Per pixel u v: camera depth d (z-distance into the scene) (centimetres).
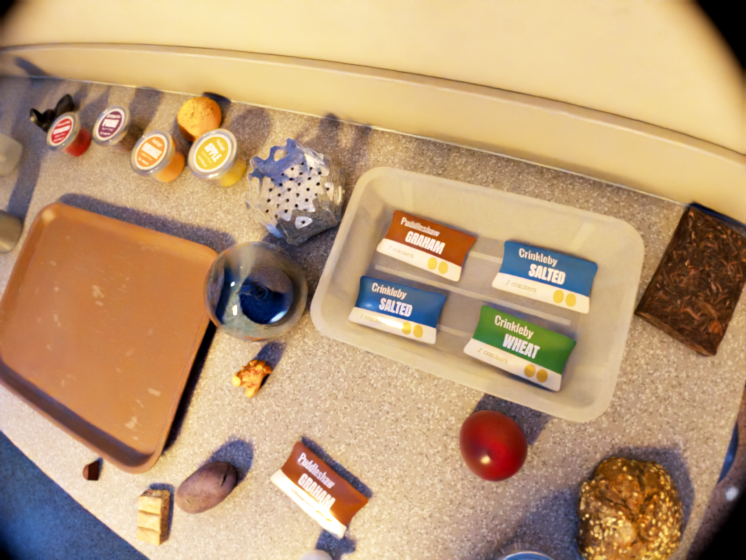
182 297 52.7
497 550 37.3
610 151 38.4
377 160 51.1
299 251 50.6
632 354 38.7
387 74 42.1
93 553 142.7
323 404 45.2
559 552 35.9
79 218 60.6
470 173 47.7
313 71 45.2
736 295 35.4
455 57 37.0
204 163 52.1
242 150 56.8
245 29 44.0
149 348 52.1
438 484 40.3
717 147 32.0
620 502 33.2
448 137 48.2
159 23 47.9
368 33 38.2
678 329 36.3
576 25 28.1
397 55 39.8
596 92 33.8
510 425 35.4
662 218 41.0
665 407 36.7
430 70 40.2
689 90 28.5
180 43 51.2
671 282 37.5
